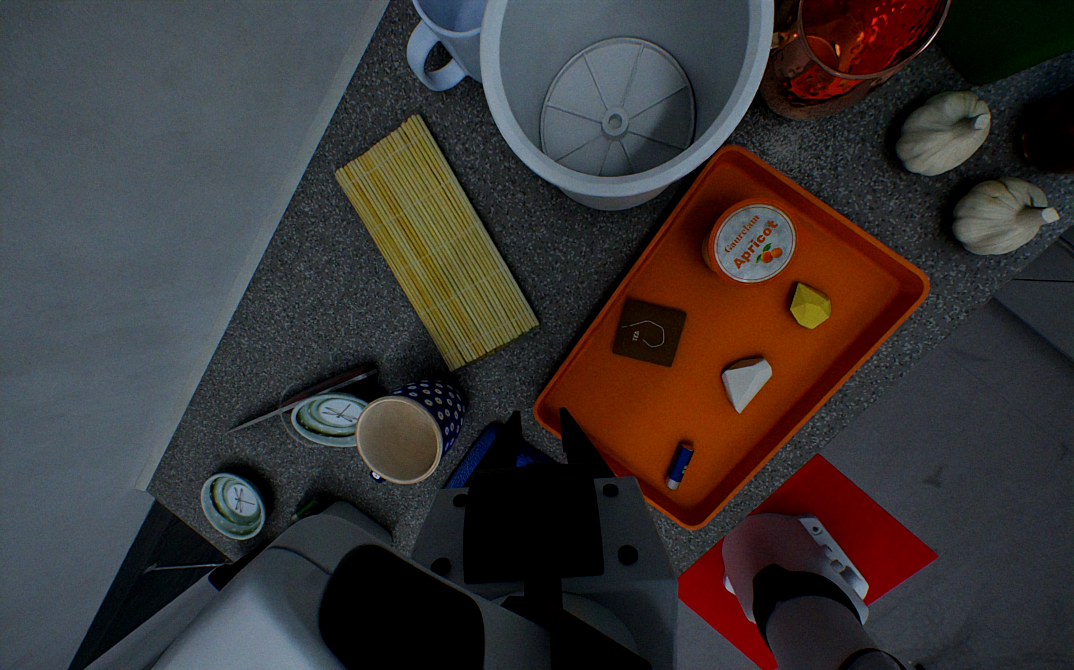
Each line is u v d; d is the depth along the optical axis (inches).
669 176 9.01
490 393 17.35
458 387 17.55
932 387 46.76
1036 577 49.02
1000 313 44.14
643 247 15.08
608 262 15.41
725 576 25.13
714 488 16.28
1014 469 47.03
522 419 17.34
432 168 15.44
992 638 51.42
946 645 52.61
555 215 15.39
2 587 18.51
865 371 14.65
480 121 15.17
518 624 3.13
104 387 16.05
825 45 12.88
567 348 16.37
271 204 17.06
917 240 13.55
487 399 17.43
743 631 25.97
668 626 4.59
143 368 17.06
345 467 19.43
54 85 9.44
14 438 14.30
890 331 13.36
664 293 15.21
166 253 14.53
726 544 24.60
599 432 16.77
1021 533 48.31
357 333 17.86
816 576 19.81
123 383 16.70
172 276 15.35
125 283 13.99
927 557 23.05
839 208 13.75
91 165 11.02
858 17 11.90
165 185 12.97
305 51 13.95
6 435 13.98
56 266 11.90
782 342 14.85
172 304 16.18
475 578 4.59
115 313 14.40
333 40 14.55
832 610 18.05
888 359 14.44
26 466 15.44
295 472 20.01
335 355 18.27
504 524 4.74
